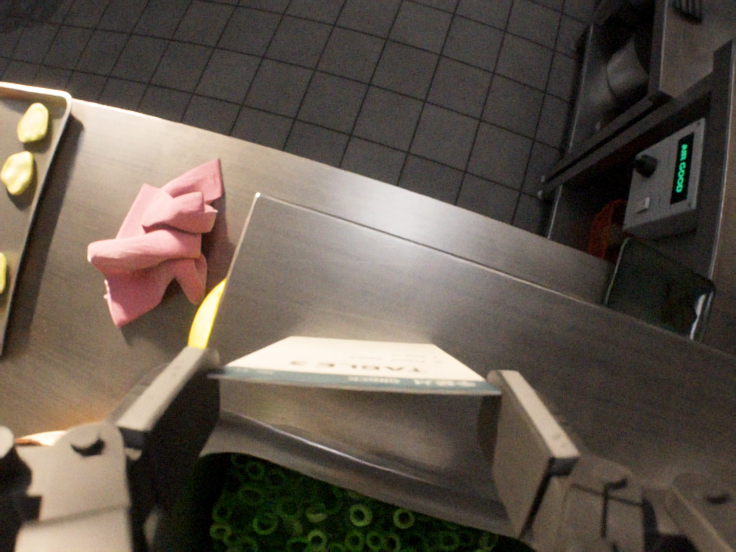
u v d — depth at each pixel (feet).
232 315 0.645
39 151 1.381
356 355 0.468
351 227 0.653
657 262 1.349
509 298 0.650
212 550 0.527
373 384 0.307
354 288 0.649
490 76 4.318
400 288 0.649
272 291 0.647
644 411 0.643
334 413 0.639
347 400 0.640
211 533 0.522
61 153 1.385
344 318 0.646
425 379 0.339
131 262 1.202
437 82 4.307
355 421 0.639
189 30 4.321
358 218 1.382
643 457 0.639
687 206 1.645
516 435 0.266
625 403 0.643
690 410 0.643
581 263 1.382
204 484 0.541
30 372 1.343
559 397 0.643
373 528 0.548
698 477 0.190
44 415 1.336
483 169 4.264
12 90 1.354
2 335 1.290
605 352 0.647
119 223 1.374
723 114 1.467
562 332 0.648
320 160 4.252
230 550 0.527
